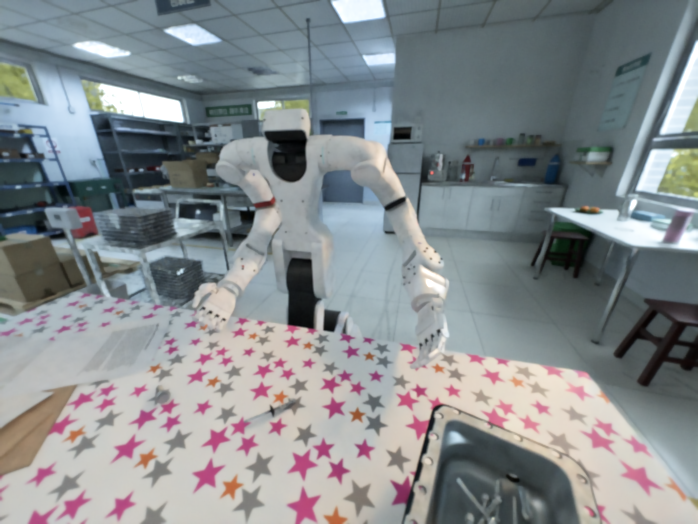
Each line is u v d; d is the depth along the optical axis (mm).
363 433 463
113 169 5354
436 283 647
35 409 509
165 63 4809
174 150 6643
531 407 508
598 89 3053
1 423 473
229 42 3941
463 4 3006
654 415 1319
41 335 728
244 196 3460
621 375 1557
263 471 409
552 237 2717
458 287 2606
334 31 3631
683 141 2096
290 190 814
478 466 404
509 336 1899
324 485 391
